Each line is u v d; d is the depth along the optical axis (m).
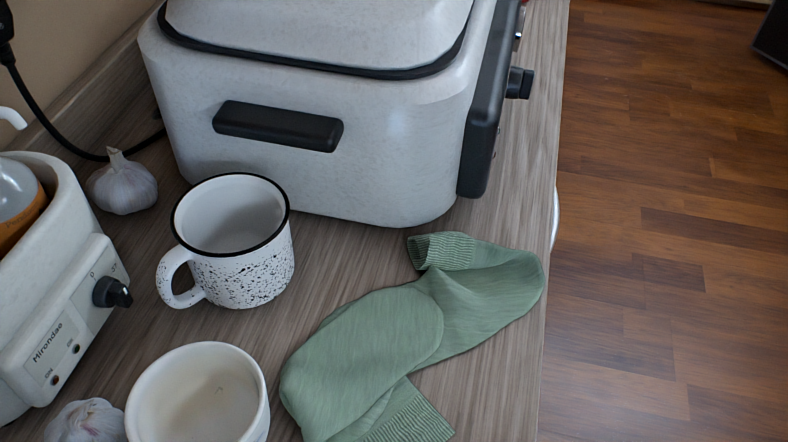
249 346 0.485
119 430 0.407
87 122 0.620
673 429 1.355
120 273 0.483
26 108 0.562
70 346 0.438
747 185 1.908
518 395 0.466
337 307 0.513
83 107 0.609
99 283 0.453
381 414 0.446
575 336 1.509
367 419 0.442
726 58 2.405
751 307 1.590
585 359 1.466
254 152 0.522
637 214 1.803
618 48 2.424
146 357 0.475
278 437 0.436
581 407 1.382
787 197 1.878
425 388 0.466
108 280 0.456
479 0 0.550
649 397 1.405
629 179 1.906
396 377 0.457
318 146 0.459
